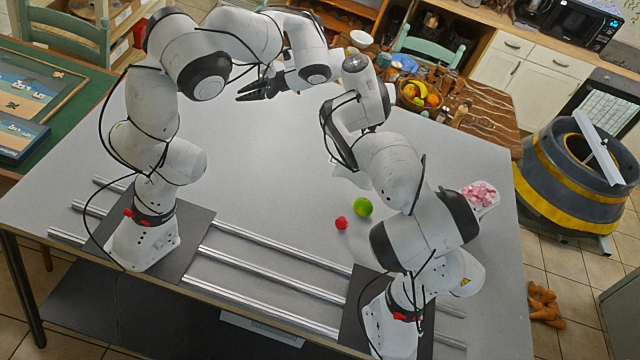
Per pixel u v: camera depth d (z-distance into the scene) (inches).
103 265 54.90
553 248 130.74
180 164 45.46
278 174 69.85
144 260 52.92
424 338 56.60
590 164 139.74
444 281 36.71
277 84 53.75
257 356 78.20
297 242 62.34
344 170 63.25
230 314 78.71
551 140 124.85
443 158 83.88
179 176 46.06
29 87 79.46
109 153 43.02
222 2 154.36
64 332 80.87
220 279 55.55
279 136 75.66
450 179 80.38
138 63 37.82
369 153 38.51
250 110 78.05
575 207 122.48
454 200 34.85
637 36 154.06
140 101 37.89
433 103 103.61
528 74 144.94
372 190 73.15
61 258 89.69
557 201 123.62
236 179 66.88
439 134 88.64
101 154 63.21
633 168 128.42
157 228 52.18
